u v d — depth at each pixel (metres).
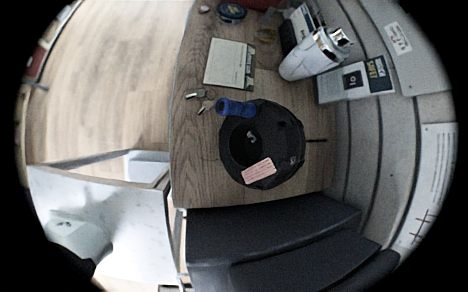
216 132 0.308
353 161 0.343
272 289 0.103
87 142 0.891
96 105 0.922
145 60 1.043
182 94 0.292
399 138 0.215
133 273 0.212
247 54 0.330
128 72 1.003
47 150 0.731
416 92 0.156
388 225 0.189
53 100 0.761
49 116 0.748
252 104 0.200
